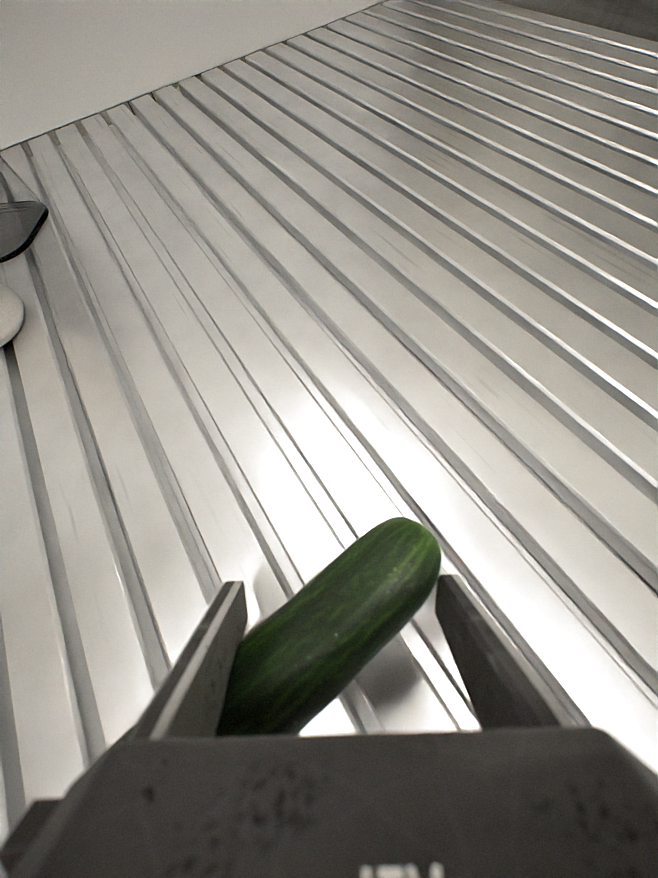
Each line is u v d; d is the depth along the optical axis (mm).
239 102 335
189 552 144
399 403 173
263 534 155
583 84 284
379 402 167
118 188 306
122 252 243
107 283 229
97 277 233
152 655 131
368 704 124
